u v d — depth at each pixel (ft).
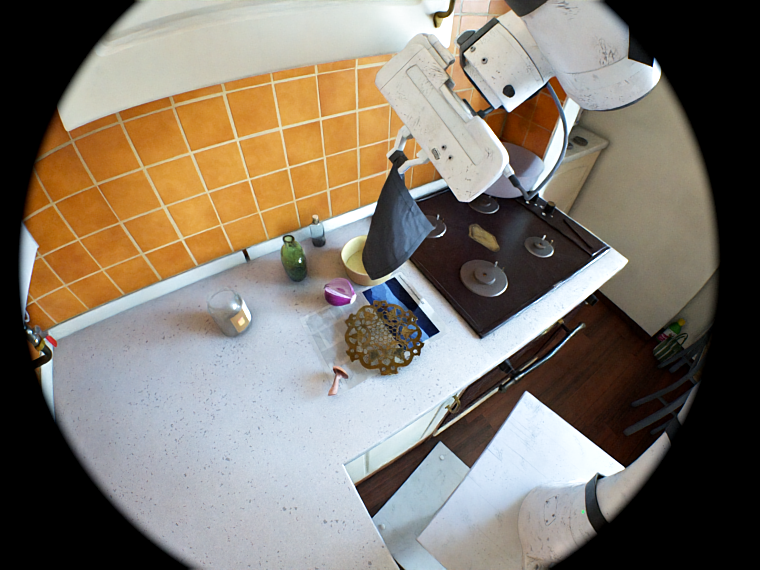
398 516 3.611
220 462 1.697
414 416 1.906
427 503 3.708
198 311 2.418
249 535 1.450
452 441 4.268
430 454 4.121
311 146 2.443
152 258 2.327
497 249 2.887
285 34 1.015
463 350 2.212
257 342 2.244
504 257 2.818
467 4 2.252
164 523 1.435
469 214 3.237
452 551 1.351
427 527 1.433
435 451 4.146
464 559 1.322
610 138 4.648
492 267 2.718
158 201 2.076
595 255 2.821
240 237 2.657
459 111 1.075
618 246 5.216
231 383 2.031
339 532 1.483
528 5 0.605
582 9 0.545
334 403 1.958
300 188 2.651
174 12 0.797
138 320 2.344
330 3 1.025
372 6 1.091
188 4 0.803
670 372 4.784
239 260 2.747
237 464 1.696
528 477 1.575
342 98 2.306
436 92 1.133
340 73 2.165
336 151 2.594
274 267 2.741
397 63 1.161
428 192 3.493
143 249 2.237
